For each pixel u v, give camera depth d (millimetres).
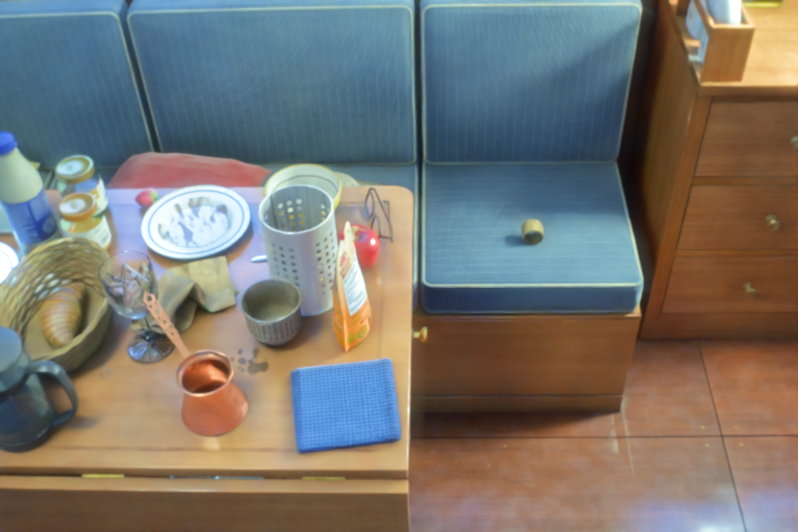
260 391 1420
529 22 1952
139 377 1446
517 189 2167
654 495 2080
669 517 2040
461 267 1995
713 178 2017
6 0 2028
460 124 2142
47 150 2221
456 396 2221
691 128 1923
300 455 1337
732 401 2256
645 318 2343
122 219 1710
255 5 1954
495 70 2036
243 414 1382
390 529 1388
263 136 2179
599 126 2138
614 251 2015
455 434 2215
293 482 1330
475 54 2009
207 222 1688
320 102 2109
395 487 1320
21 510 1378
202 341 1495
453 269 1992
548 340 2074
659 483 2102
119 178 2091
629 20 1944
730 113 1893
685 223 2112
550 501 2079
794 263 2194
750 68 1861
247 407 1395
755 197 2052
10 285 1499
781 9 2024
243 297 1447
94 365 1465
